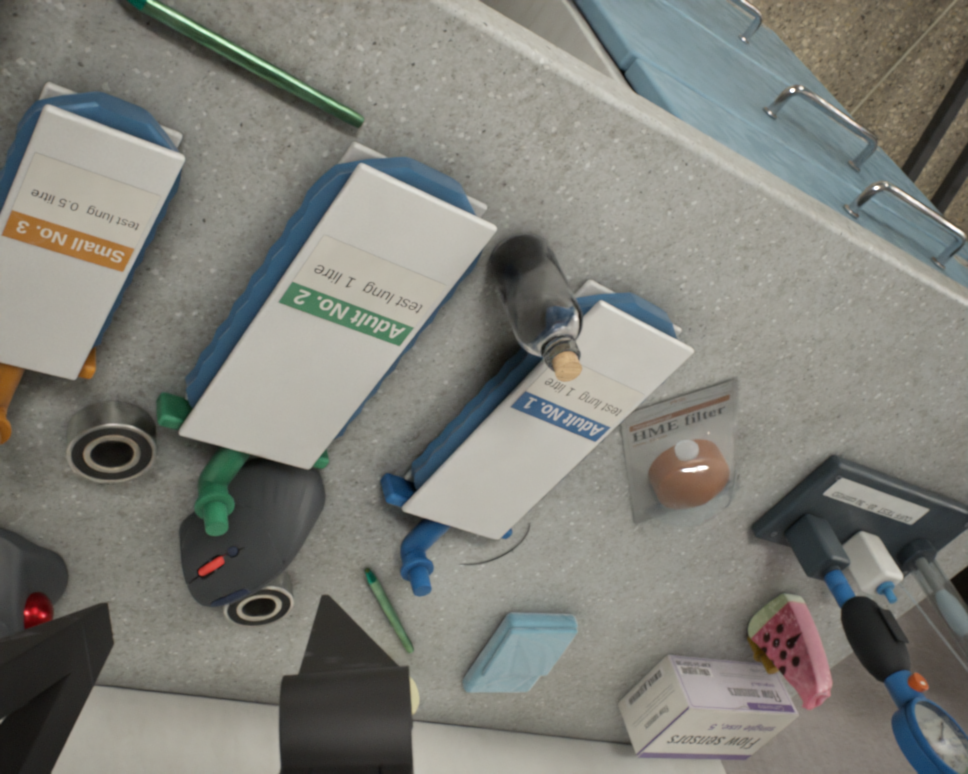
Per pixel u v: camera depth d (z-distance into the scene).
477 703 1.019
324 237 0.562
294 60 0.517
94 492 0.691
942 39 1.733
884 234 0.886
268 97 0.527
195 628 0.822
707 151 0.621
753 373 0.771
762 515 0.908
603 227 0.639
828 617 1.073
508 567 0.869
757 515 0.907
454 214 0.573
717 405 0.785
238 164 0.549
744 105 0.924
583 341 0.666
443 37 0.527
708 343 0.736
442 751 1.006
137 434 0.636
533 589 0.902
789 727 1.391
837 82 1.742
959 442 0.904
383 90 0.540
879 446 0.878
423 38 0.525
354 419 0.703
